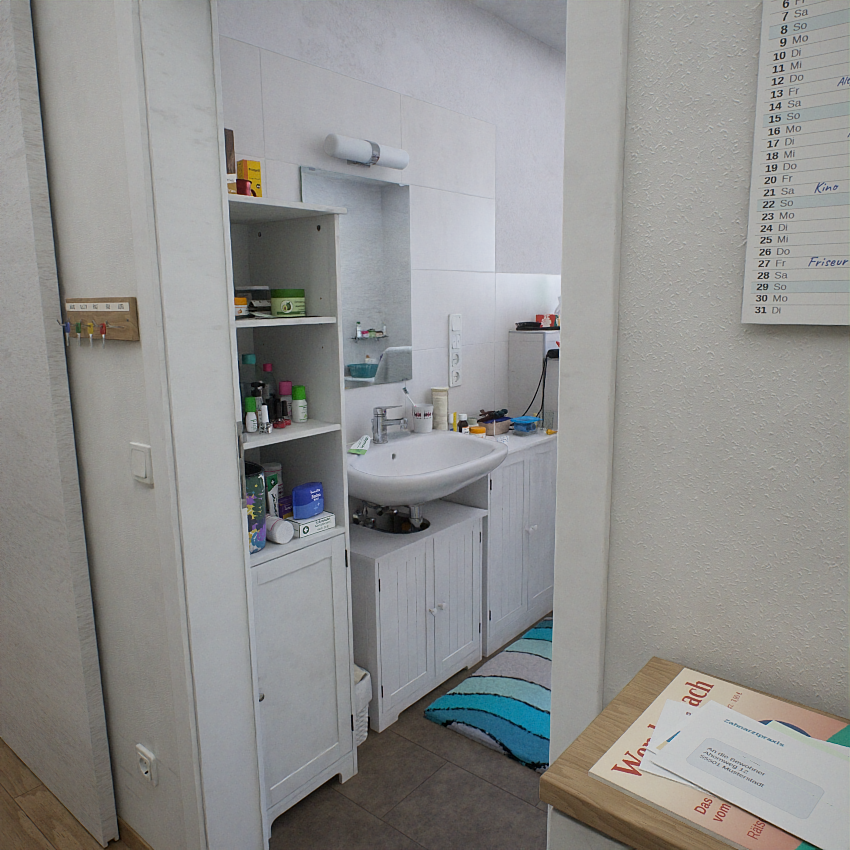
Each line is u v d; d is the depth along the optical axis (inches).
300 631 69.61
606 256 26.88
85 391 59.69
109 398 56.96
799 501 24.24
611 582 29.51
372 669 84.82
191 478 52.59
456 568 95.42
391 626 85.68
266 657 66.48
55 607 66.10
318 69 81.81
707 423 25.91
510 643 107.69
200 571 54.09
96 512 61.90
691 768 21.03
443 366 106.90
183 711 55.52
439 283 103.95
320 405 72.35
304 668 70.59
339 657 74.21
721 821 19.05
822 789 20.02
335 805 73.56
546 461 111.75
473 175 107.64
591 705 30.39
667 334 26.39
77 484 61.82
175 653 54.90
